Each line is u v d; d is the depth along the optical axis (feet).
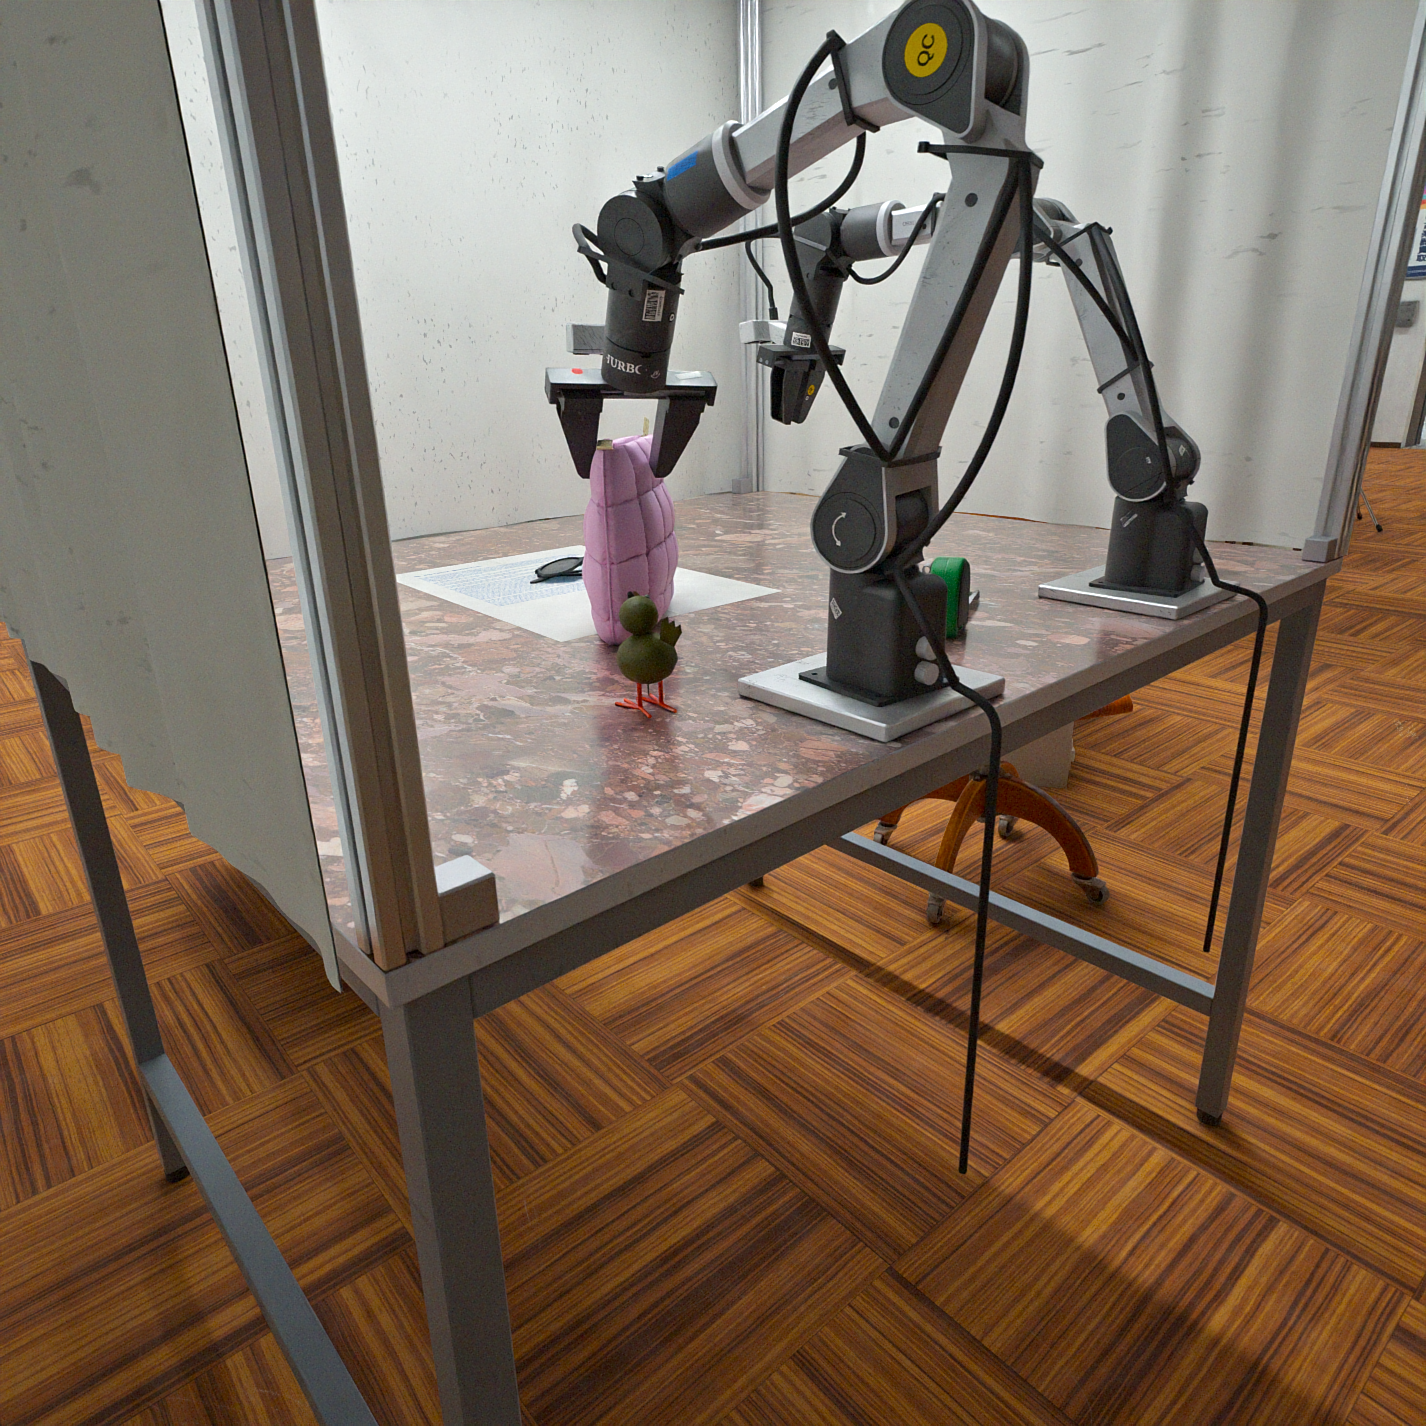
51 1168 4.849
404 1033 1.533
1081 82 4.349
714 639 3.066
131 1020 4.412
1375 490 24.856
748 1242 4.332
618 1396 3.716
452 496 5.064
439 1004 1.547
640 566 2.953
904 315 5.333
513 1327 3.987
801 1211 4.480
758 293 5.923
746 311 5.969
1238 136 3.963
